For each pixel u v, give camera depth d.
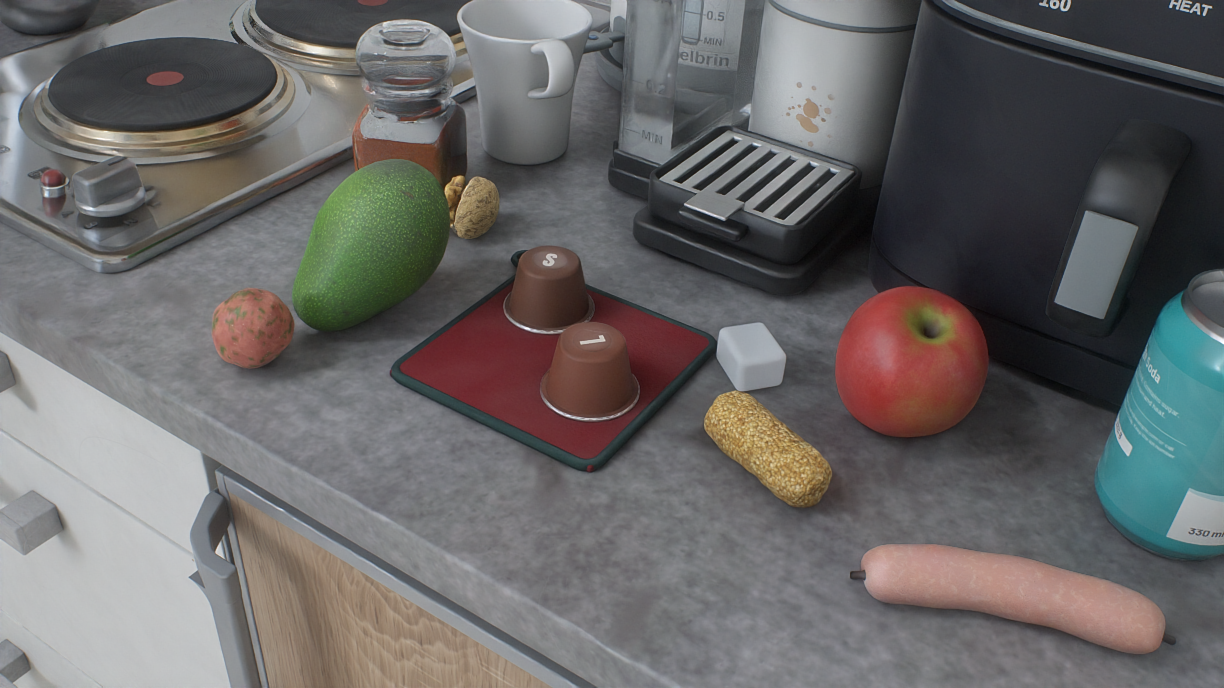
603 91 0.843
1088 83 0.487
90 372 0.574
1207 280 0.459
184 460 0.608
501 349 0.573
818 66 0.655
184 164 0.704
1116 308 0.478
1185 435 0.447
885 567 0.446
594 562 0.468
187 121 0.717
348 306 0.564
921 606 0.458
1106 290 0.471
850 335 0.521
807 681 0.426
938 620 0.453
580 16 0.728
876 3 0.627
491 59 0.692
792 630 0.445
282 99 0.770
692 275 0.647
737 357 0.587
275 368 0.559
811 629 0.446
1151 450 0.462
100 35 0.857
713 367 0.579
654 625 0.443
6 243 0.636
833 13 0.635
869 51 0.644
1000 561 0.447
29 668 0.974
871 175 0.696
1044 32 0.487
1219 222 0.484
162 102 0.736
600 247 0.666
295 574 0.602
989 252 0.551
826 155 0.684
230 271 0.625
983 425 0.553
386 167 0.566
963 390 0.506
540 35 0.751
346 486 0.496
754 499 0.503
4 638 0.978
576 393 0.529
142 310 0.592
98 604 0.799
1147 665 0.441
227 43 0.818
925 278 0.582
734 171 0.658
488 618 0.472
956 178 0.546
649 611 0.449
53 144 0.711
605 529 0.483
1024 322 0.558
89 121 0.712
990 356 0.600
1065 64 0.489
